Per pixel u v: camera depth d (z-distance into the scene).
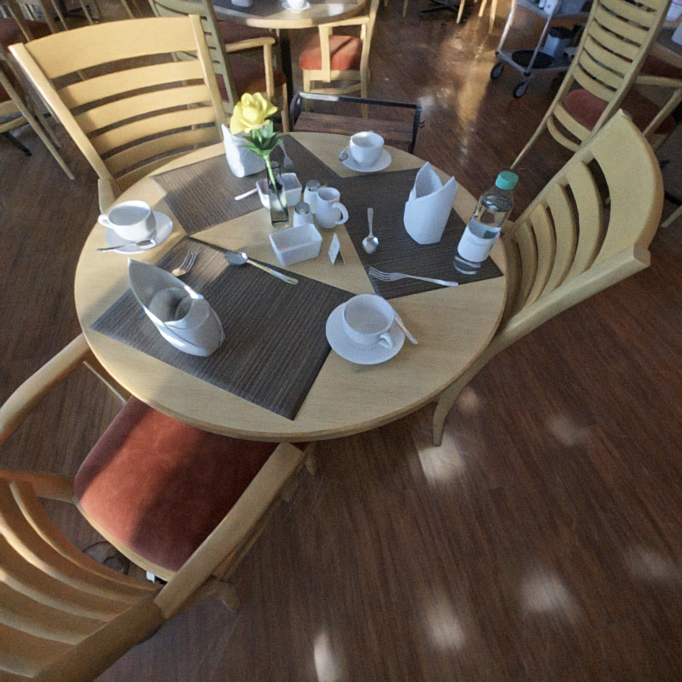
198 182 0.914
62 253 1.766
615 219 0.572
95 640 0.366
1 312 1.550
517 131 2.592
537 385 1.405
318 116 1.400
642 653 0.954
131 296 0.693
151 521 0.685
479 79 3.115
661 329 1.578
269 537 1.087
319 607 0.992
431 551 1.075
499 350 0.724
